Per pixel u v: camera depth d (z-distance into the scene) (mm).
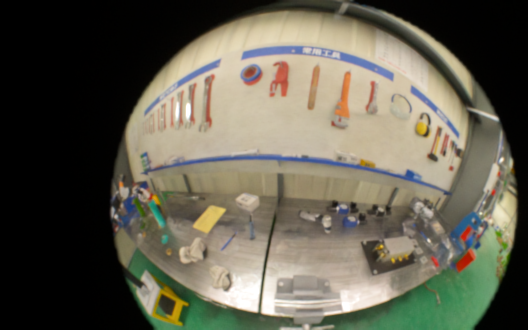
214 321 499
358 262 504
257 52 253
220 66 242
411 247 479
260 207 723
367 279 432
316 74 374
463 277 809
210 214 589
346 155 593
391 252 455
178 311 298
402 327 598
